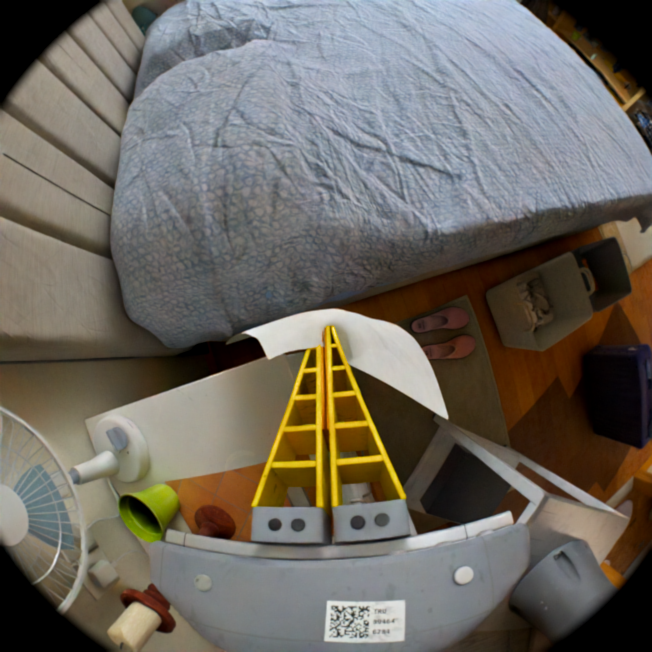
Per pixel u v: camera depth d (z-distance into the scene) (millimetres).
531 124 517
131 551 338
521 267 1125
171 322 522
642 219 689
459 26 553
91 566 245
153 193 395
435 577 51
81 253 414
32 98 212
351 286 581
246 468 379
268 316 603
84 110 392
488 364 1101
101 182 491
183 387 393
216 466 383
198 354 1025
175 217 400
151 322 507
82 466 285
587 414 1048
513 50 538
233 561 59
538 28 551
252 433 384
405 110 528
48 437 307
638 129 958
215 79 411
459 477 835
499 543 54
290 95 448
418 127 525
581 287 860
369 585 52
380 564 56
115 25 426
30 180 265
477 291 1129
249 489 377
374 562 58
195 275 435
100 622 173
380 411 1112
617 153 501
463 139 518
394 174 500
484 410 1087
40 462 267
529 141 514
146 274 426
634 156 481
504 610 321
